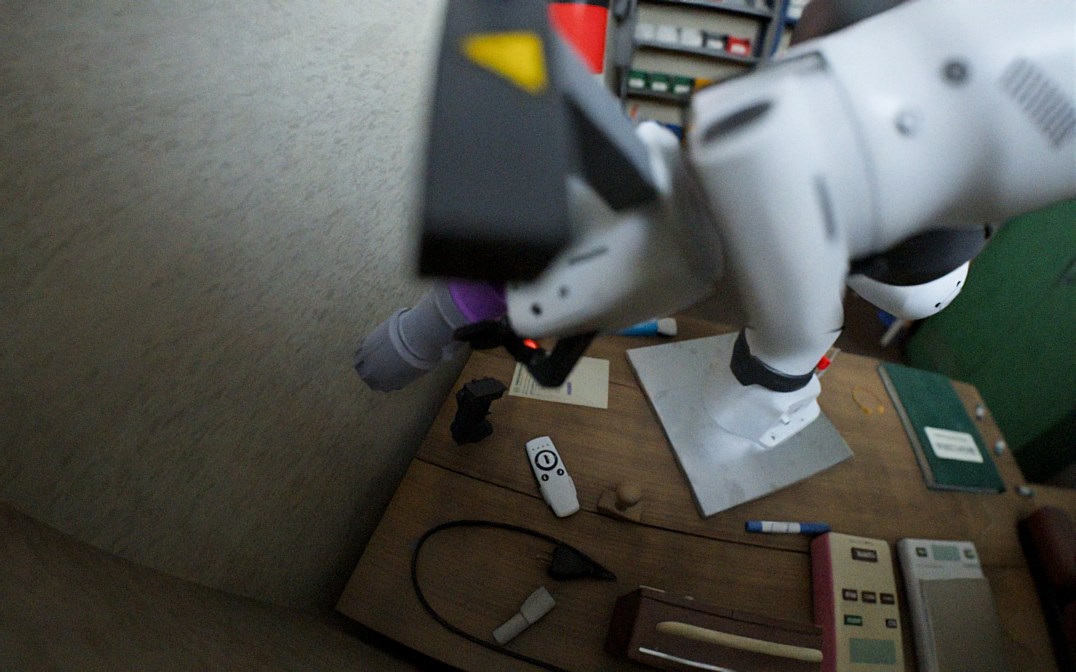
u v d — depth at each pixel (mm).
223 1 142
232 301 221
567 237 59
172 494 184
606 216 152
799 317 78
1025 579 268
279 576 293
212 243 195
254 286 237
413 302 482
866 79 73
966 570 290
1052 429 673
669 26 2077
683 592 357
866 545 332
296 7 191
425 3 320
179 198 165
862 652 245
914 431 479
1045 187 54
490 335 218
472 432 473
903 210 83
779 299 78
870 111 74
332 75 248
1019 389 836
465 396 451
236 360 232
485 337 230
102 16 86
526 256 63
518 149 61
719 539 403
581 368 614
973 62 52
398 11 289
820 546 356
